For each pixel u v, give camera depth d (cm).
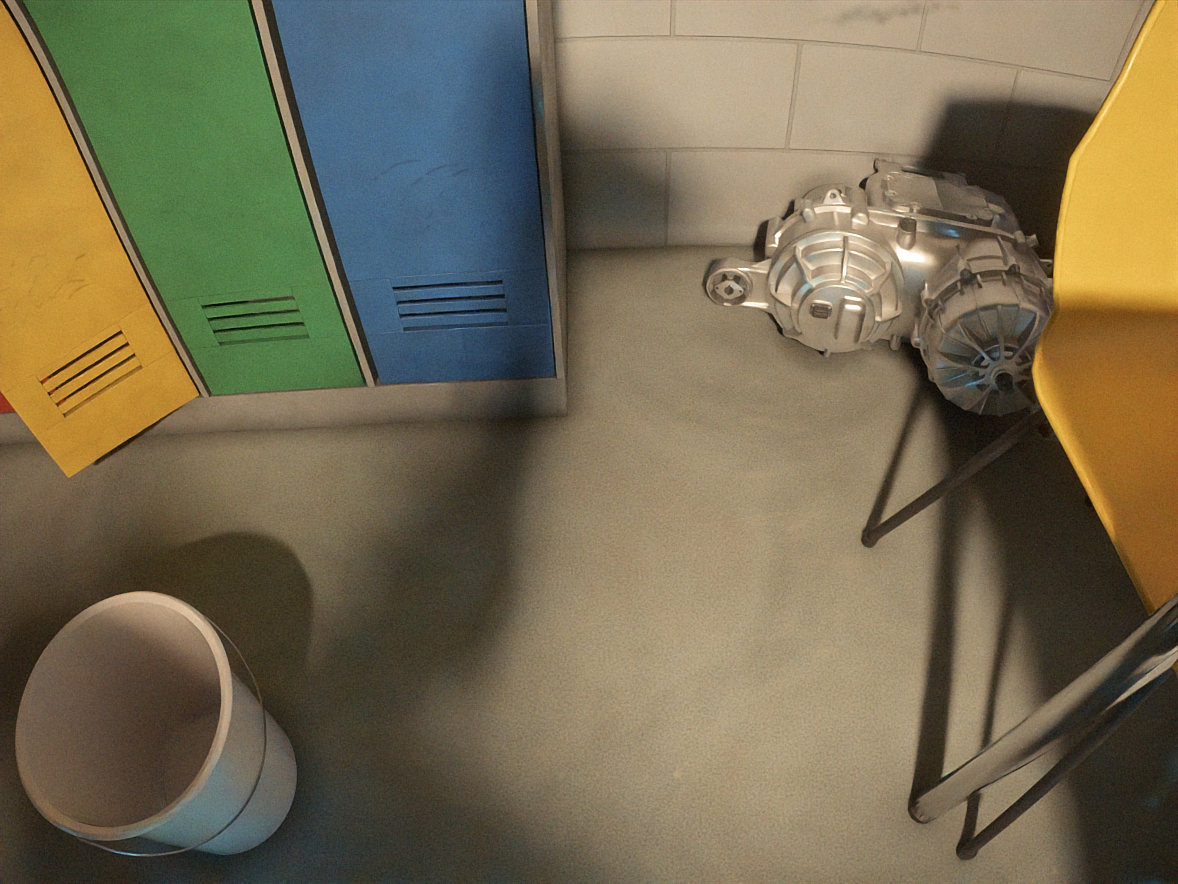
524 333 106.5
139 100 72.8
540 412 119.7
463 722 89.3
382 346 107.4
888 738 85.6
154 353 103.3
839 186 126.5
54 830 76.7
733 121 126.9
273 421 119.1
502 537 106.6
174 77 71.3
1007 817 67.0
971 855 73.3
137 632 75.0
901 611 96.8
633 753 86.4
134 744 79.5
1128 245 58.7
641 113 125.6
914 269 112.5
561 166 133.2
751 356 128.5
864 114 124.8
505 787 84.0
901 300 114.5
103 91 71.0
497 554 104.9
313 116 77.9
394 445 117.9
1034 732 53.7
